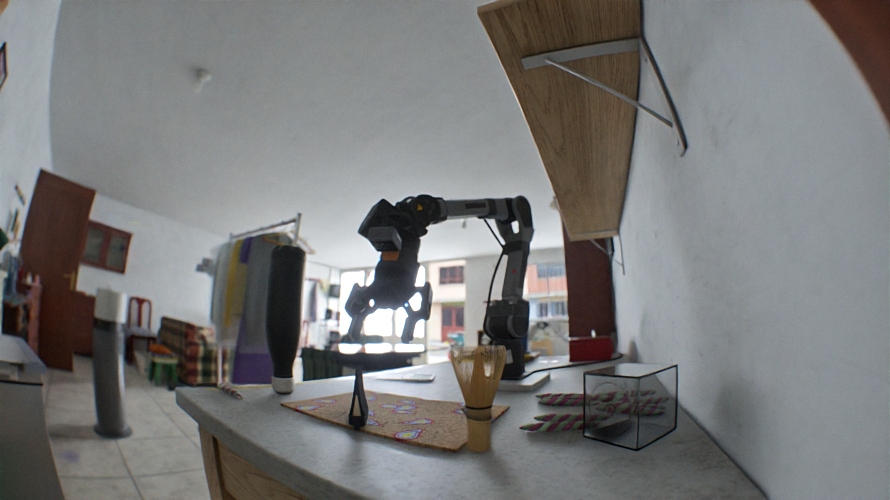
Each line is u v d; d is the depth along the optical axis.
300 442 0.259
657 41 0.275
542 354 5.265
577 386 0.586
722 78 0.163
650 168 0.472
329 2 1.125
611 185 0.771
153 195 2.845
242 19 1.087
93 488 0.393
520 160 2.662
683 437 0.236
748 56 0.120
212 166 2.436
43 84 0.598
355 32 1.330
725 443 0.185
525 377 0.660
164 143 1.919
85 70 0.848
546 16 0.315
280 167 2.616
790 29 0.073
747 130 0.149
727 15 0.124
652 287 0.571
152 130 1.709
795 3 0.061
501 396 0.541
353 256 6.173
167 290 3.604
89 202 1.789
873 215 0.052
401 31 1.357
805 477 0.069
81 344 1.883
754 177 0.153
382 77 1.676
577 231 1.161
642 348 0.722
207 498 0.827
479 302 5.962
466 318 5.984
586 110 0.491
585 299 1.868
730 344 0.206
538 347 4.918
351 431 0.318
